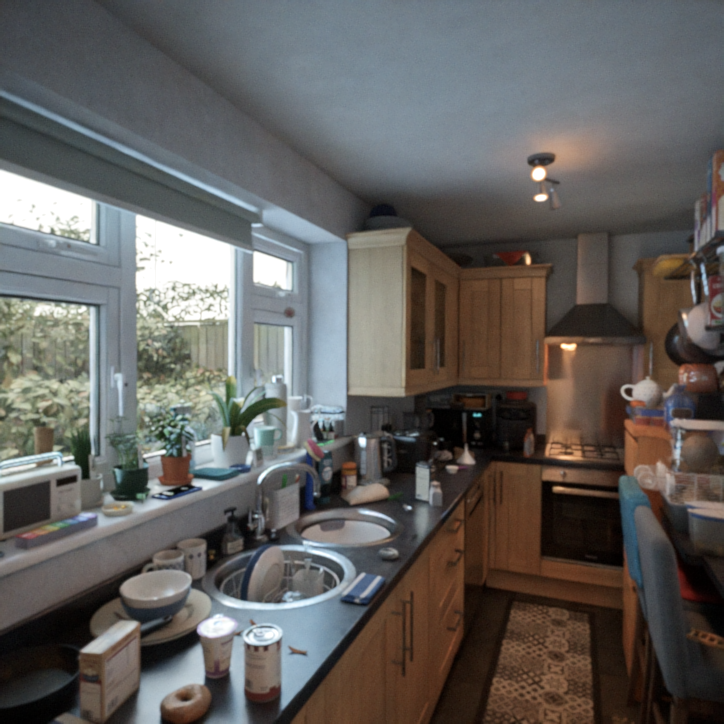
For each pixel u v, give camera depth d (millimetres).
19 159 1233
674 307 3298
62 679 1031
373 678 1449
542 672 2570
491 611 3189
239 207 1987
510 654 2724
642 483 2347
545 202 2924
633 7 1293
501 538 3444
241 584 1494
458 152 2216
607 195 2791
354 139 2090
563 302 3842
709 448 1960
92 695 915
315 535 2080
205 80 1648
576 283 3807
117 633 977
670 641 1540
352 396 2813
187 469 1722
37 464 1365
